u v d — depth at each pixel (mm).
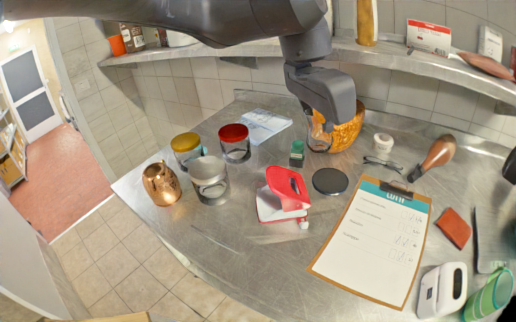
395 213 347
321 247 337
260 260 342
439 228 261
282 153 626
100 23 1252
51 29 941
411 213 329
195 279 1015
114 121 1578
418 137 555
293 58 305
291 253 343
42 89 3283
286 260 332
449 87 430
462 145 437
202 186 549
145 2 117
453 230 229
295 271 307
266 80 910
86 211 1554
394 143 562
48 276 671
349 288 243
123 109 1628
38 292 432
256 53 540
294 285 282
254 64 873
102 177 2003
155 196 464
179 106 1422
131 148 1767
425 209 320
